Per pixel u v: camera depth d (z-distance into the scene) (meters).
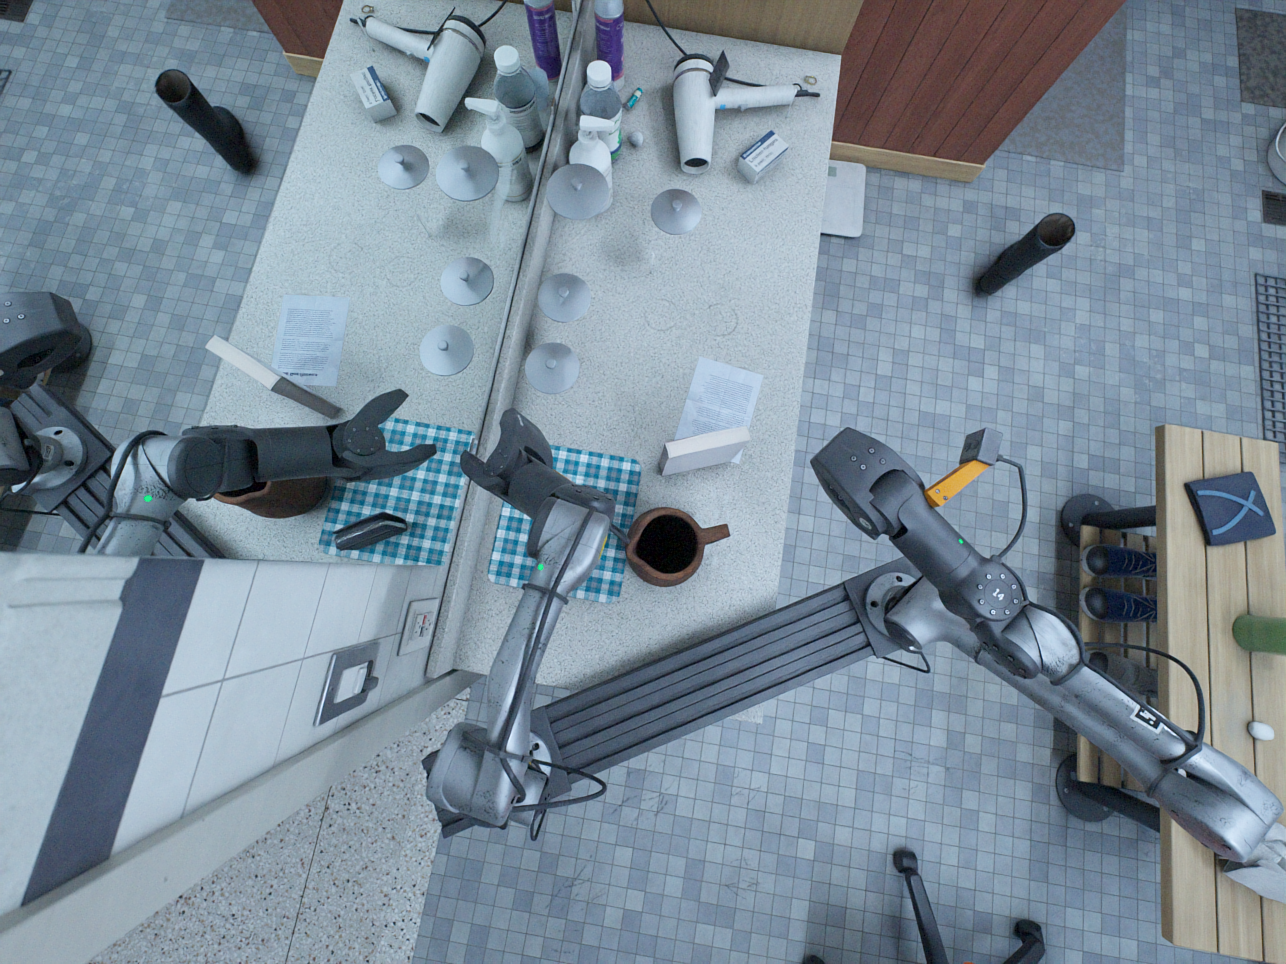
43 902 0.317
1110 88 2.279
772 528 1.053
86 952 0.343
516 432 0.767
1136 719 0.607
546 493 0.680
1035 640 0.664
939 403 2.010
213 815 0.438
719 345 1.124
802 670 0.972
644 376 1.108
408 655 0.829
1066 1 1.524
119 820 0.365
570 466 1.068
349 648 0.641
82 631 0.320
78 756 0.329
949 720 1.800
